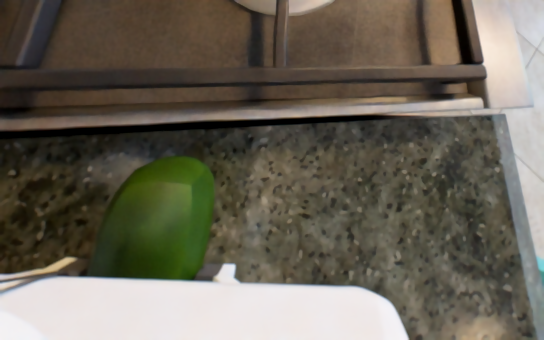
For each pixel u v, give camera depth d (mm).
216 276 127
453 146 206
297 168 182
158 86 153
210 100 193
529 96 223
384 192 187
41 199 154
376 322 87
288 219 172
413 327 166
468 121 215
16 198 152
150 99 187
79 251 150
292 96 204
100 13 199
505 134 225
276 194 175
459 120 214
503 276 184
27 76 141
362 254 173
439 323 169
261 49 212
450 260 181
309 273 165
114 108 175
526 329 176
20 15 150
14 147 159
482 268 183
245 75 161
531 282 189
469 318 172
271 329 80
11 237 147
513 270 186
